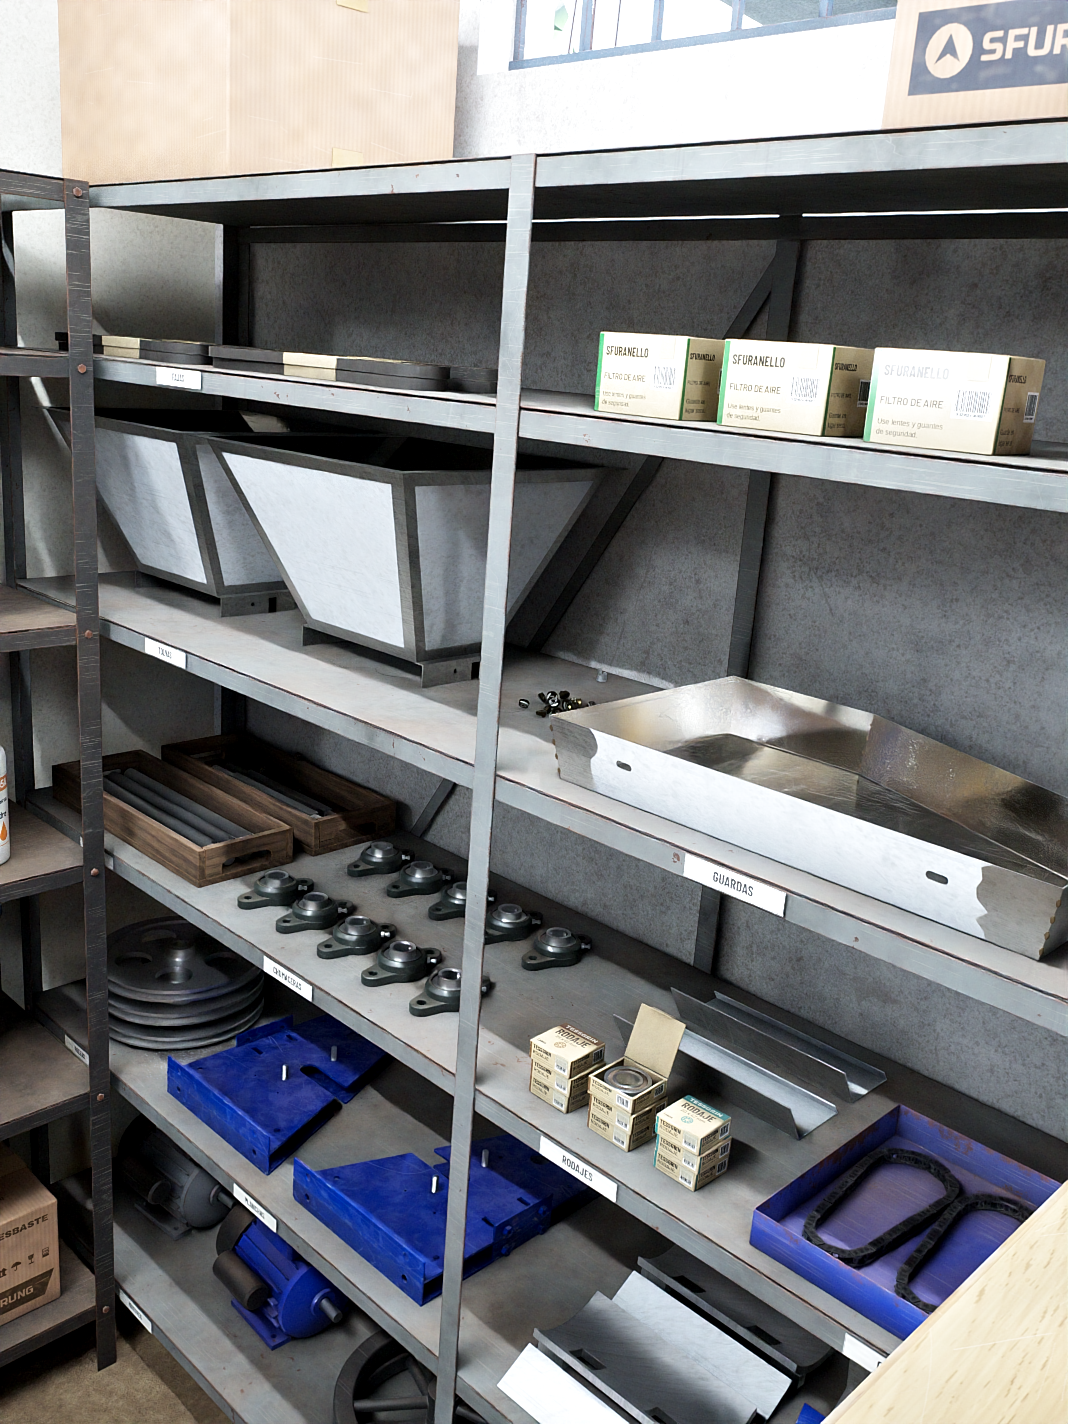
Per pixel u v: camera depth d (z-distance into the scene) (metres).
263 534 1.765
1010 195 1.224
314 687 1.626
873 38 1.418
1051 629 1.375
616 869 1.883
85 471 1.818
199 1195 2.341
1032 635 1.390
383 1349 2.050
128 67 1.731
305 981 1.675
